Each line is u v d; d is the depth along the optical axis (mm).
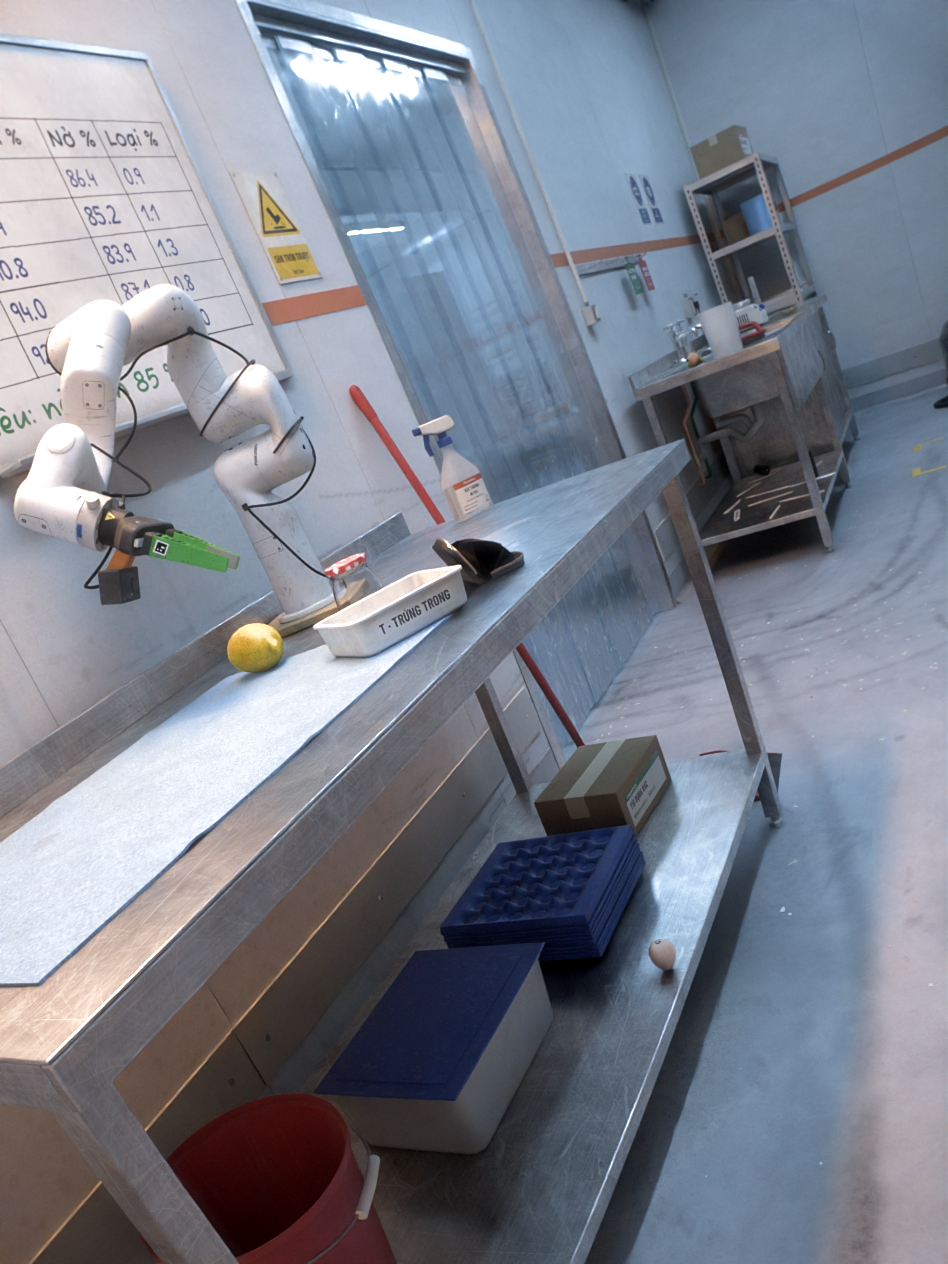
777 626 3317
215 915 708
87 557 1617
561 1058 1481
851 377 6228
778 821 2165
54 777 1415
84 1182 1449
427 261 12540
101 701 1502
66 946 739
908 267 5723
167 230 1845
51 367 1577
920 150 5374
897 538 3613
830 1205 1248
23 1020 652
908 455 4723
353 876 2075
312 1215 1031
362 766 871
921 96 5241
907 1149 1267
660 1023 1450
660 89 5667
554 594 1246
